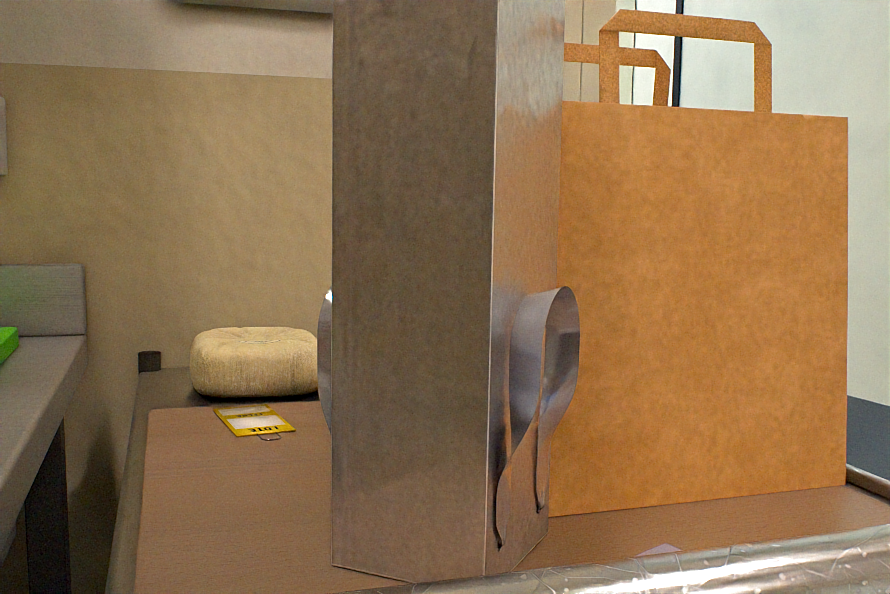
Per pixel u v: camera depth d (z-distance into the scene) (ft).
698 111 1.862
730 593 0.550
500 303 1.386
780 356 1.947
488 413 1.373
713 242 1.883
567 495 1.797
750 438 1.927
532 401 1.398
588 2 3.669
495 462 1.414
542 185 1.530
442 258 1.382
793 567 0.574
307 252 3.466
